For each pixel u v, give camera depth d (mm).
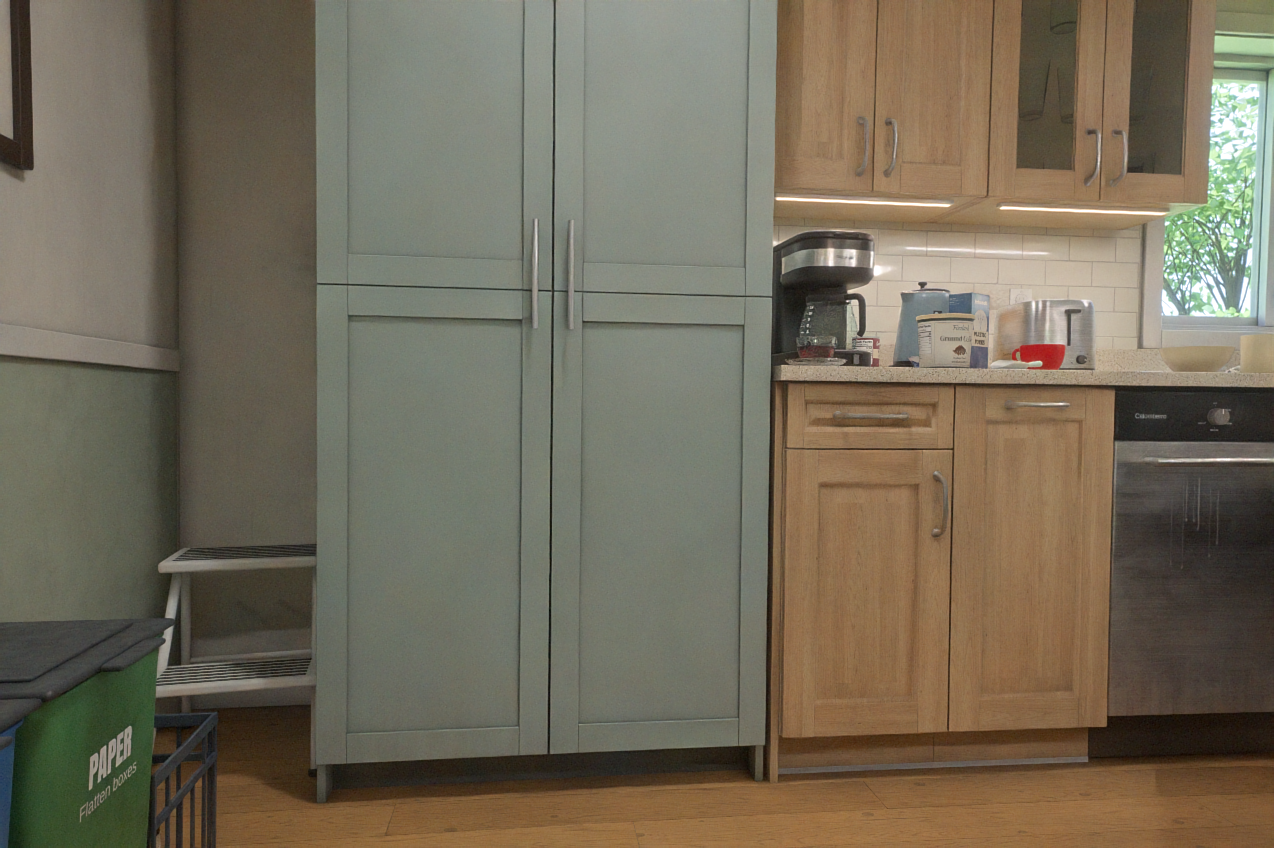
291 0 2239
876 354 2346
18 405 1537
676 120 1768
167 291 2156
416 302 1704
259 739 2054
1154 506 1923
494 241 1727
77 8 1736
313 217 2262
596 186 1750
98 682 1015
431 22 1698
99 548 1827
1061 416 1881
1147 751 2014
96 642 1069
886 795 1793
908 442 1837
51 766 927
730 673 1819
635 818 1678
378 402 1707
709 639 1811
